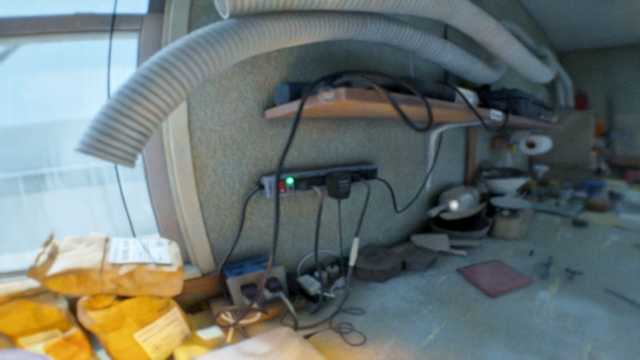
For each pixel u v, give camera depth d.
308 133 0.546
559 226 0.761
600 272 0.426
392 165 0.703
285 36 0.358
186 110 0.403
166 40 0.366
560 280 0.444
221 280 0.453
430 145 0.770
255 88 0.466
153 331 0.291
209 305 0.478
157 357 0.282
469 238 0.697
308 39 0.398
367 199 0.485
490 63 0.629
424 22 0.703
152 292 0.296
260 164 0.500
